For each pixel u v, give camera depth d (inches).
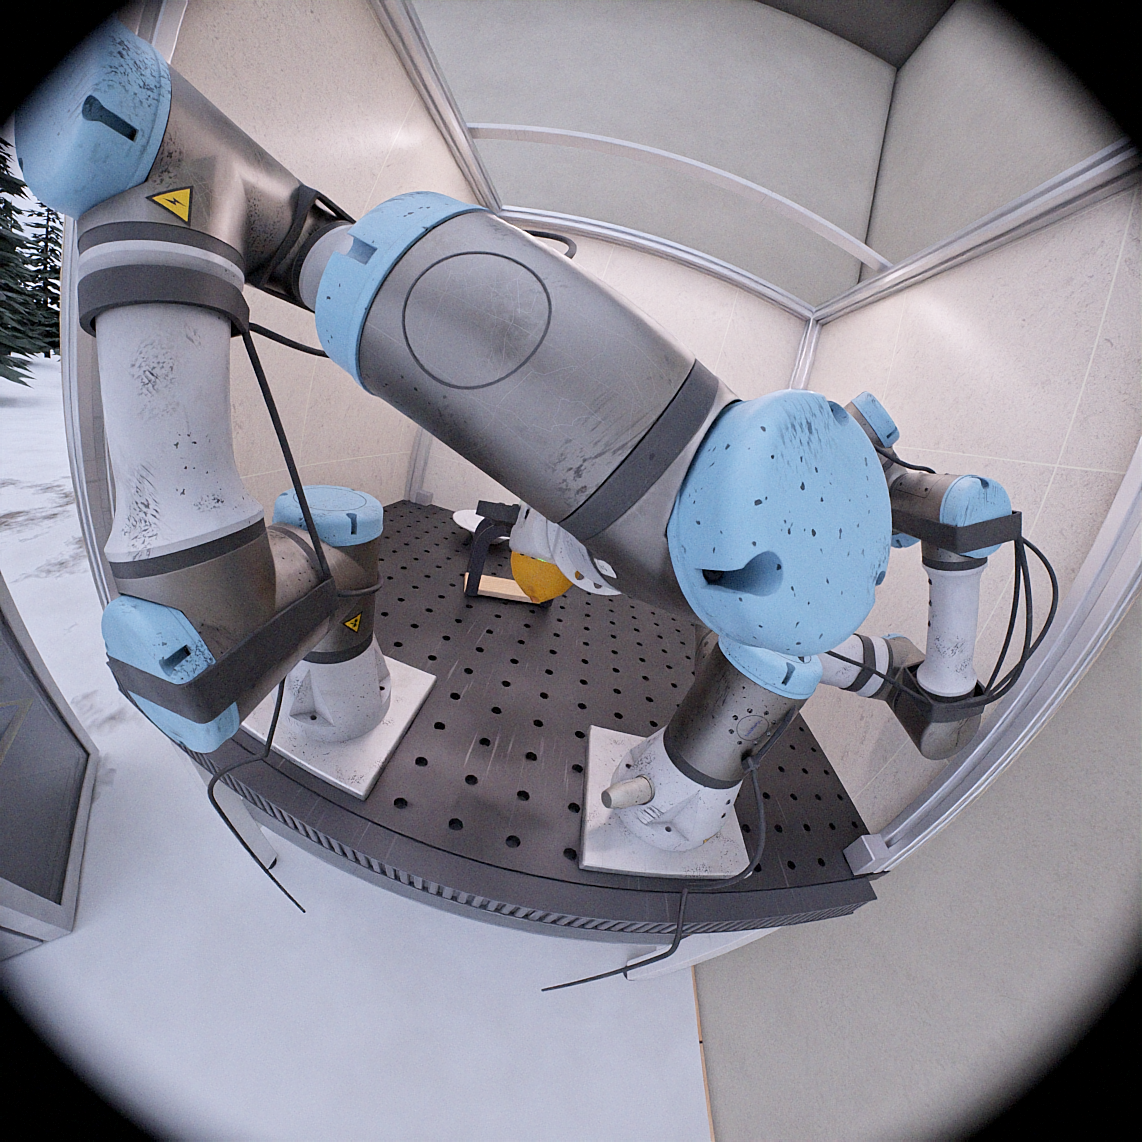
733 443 2.32
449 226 2.13
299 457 20.11
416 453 37.25
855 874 8.78
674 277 29.69
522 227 28.90
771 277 29.14
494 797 10.95
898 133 15.63
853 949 10.02
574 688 18.28
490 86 21.71
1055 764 5.91
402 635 17.76
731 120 21.23
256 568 5.26
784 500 2.22
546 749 13.86
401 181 15.05
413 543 28.91
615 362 2.50
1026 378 7.51
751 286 27.75
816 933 12.89
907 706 9.37
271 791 7.66
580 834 10.35
